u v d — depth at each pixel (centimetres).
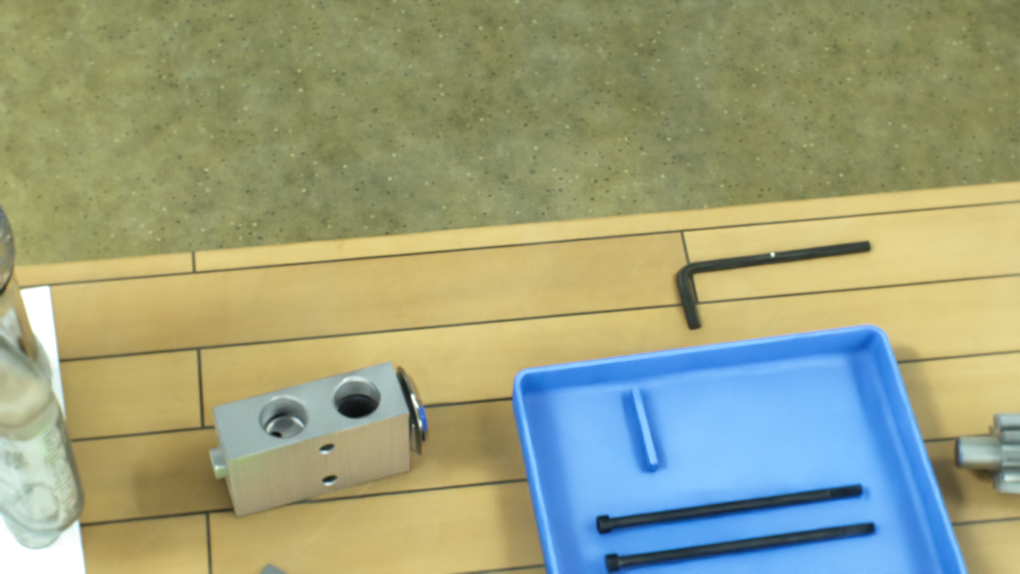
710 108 218.3
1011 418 88.6
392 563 87.0
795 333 94.5
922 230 98.1
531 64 220.7
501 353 93.2
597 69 220.7
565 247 96.7
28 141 212.0
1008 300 96.0
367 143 213.7
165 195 208.9
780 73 221.4
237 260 95.5
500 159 213.3
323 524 87.9
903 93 220.5
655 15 225.4
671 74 220.8
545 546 86.0
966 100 220.3
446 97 217.7
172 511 88.0
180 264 95.2
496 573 86.9
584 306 94.8
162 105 215.4
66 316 93.4
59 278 94.5
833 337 92.2
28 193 208.3
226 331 93.3
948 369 93.7
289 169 211.4
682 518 87.9
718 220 98.0
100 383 91.4
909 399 92.7
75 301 93.8
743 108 218.5
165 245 205.4
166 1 223.6
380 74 219.1
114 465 89.1
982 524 89.3
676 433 90.8
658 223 97.7
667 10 225.9
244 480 85.5
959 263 97.1
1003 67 223.1
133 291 94.3
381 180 211.1
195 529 87.6
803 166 214.4
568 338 93.8
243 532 87.6
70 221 206.5
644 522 87.6
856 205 98.8
